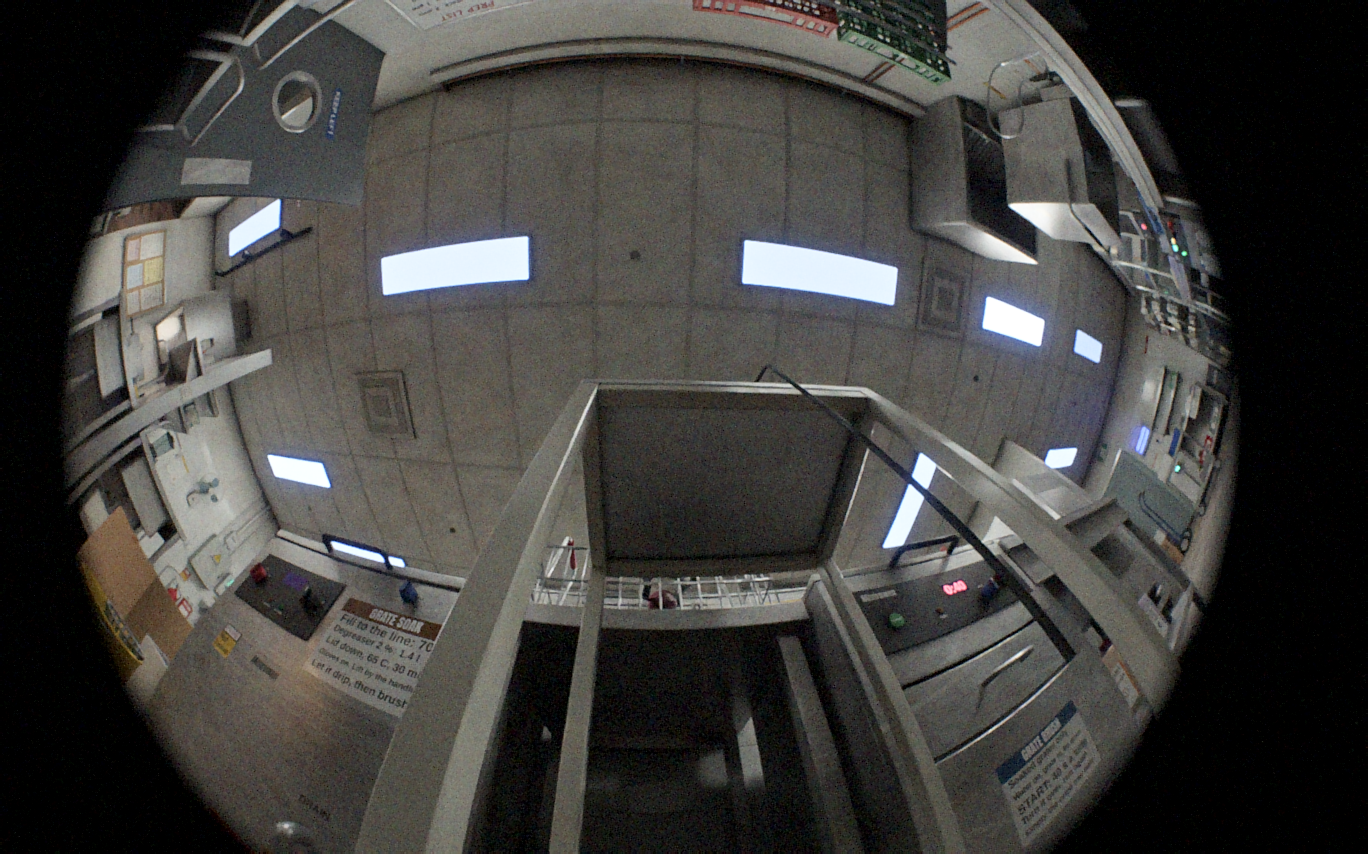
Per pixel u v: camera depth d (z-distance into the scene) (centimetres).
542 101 157.4
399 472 256.3
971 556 53.6
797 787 39.9
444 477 257.4
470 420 238.6
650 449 45.2
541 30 108.0
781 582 304.7
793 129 164.7
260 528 258.2
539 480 21.2
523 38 112.6
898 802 17.5
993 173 130.9
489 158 170.9
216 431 199.1
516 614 13.2
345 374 222.0
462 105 153.0
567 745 24.9
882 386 230.6
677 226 192.3
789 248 192.7
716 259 199.9
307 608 39.7
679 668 57.3
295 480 259.9
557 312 211.4
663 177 180.5
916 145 151.1
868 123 157.2
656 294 208.2
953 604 43.2
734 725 72.3
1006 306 196.9
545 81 151.3
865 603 48.0
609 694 62.1
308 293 193.7
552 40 119.3
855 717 33.3
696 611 55.4
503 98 154.2
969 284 196.8
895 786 19.6
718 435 44.5
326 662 32.8
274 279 184.0
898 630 41.4
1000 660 29.4
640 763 69.8
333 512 277.9
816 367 225.7
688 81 154.0
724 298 209.0
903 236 187.9
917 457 251.7
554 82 152.1
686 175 179.9
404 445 246.4
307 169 78.6
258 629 30.8
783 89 153.0
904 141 159.0
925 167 150.5
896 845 12.6
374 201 173.4
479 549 286.5
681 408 43.1
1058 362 216.6
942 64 55.2
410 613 48.0
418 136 158.4
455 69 123.2
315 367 218.2
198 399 120.4
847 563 299.0
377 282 196.9
